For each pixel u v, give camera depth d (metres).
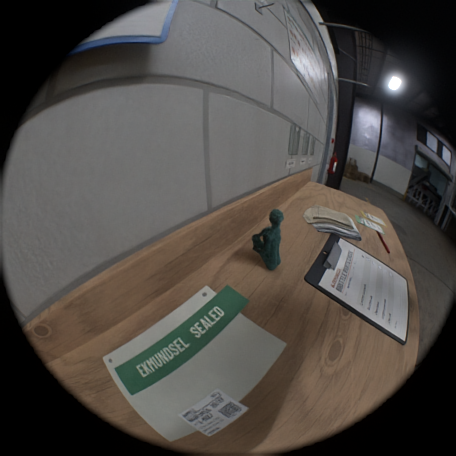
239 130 0.219
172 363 0.106
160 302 0.193
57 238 0.067
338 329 0.141
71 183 0.071
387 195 5.105
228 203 0.284
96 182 0.094
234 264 0.274
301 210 0.479
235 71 0.144
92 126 0.065
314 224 0.392
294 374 0.099
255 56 0.144
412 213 3.263
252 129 0.243
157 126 0.120
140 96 0.086
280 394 0.076
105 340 0.106
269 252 0.237
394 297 0.140
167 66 0.081
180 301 0.200
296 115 0.375
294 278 0.241
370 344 0.092
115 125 0.084
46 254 0.054
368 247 0.298
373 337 0.100
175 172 0.167
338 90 1.783
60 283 0.070
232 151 0.230
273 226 0.219
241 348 0.134
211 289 0.224
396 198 5.142
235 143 0.226
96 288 0.106
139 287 0.162
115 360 0.081
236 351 0.130
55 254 0.066
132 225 0.146
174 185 0.174
